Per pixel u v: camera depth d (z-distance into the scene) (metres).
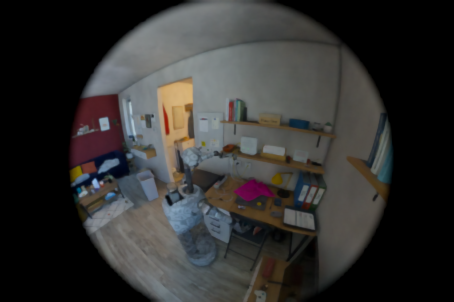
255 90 1.159
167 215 0.727
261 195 1.270
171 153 2.854
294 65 0.897
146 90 1.902
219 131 1.519
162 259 1.097
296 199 1.089
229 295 0.804
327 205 0.796
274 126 1.008
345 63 0.601
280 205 1.128
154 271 0.928
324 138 1.022
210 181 1.529
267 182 1.493
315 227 0.829
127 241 1.185
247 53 1.028
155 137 2.237
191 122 3.259
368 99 0.404
